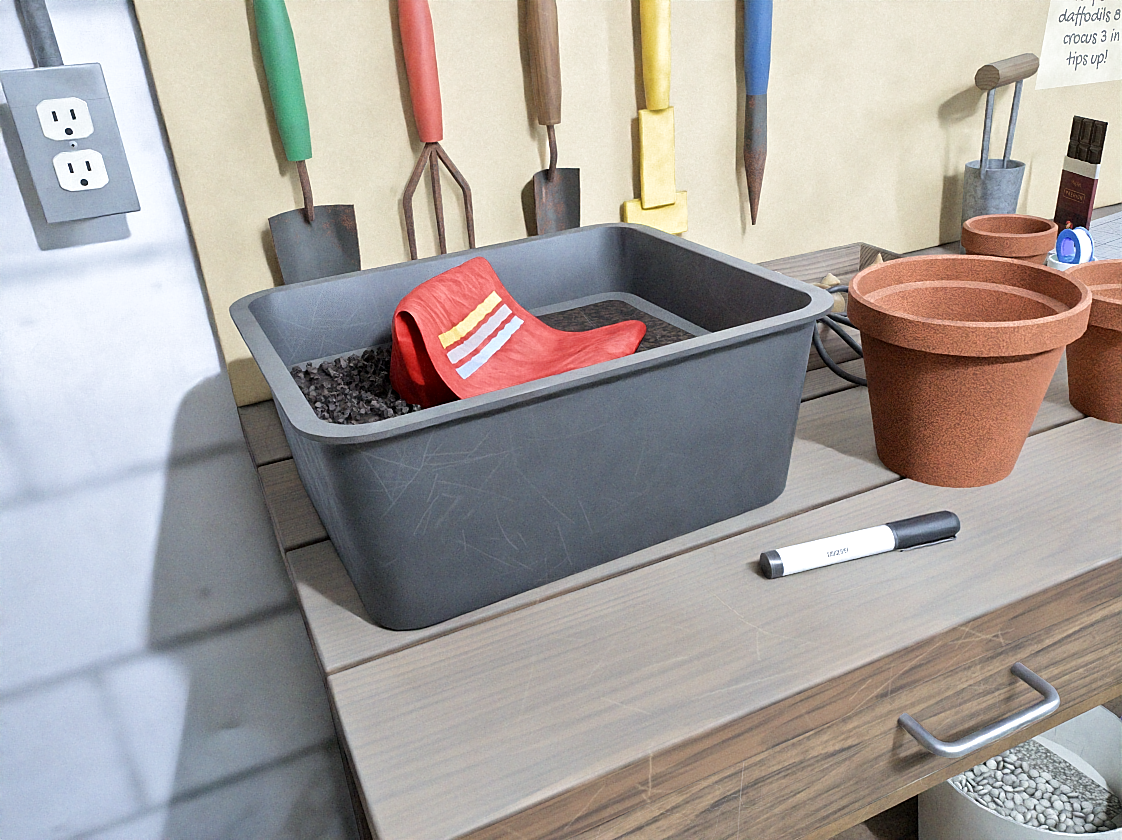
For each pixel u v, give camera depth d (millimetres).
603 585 586
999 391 610
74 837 996
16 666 901
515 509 547
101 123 723
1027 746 1109
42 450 837
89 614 912
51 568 880
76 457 852
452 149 873
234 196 808
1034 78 1149
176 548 924
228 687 1008
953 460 648
